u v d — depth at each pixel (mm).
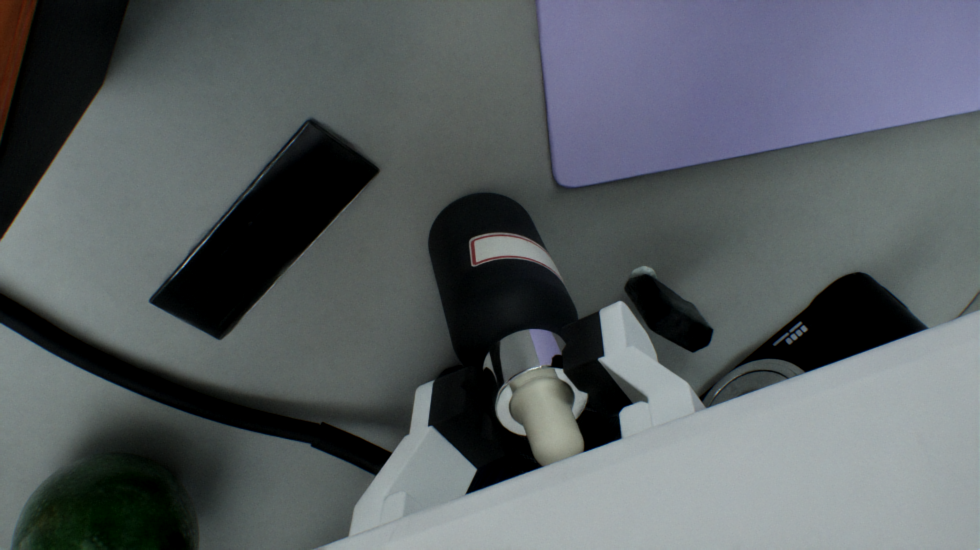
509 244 214
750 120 245
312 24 211
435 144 235
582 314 277
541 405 176
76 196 225
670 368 296
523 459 248
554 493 136
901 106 251
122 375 250
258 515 301
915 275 292
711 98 239
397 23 215
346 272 252
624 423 150
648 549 119
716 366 300
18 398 257
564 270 266
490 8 217
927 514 101
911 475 106
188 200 231
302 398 276
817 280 286
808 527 108
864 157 262
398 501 169
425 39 218
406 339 270
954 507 100
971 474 102
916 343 120
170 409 269
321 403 278
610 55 226
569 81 228
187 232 236
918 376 115
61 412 262
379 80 222
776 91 241
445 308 214
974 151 268
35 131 134
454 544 141
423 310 265
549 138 238
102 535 230
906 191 272
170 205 231
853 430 115
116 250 236
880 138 259
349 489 302
